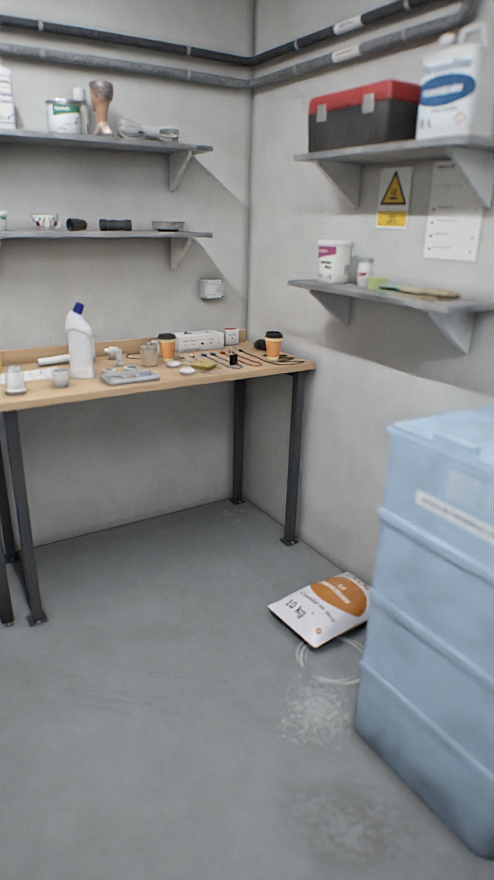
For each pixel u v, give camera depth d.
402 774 1.588
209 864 1.368
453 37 1.532
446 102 1.526
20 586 2.413
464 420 1.449
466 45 1.448
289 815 1.494
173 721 1.778
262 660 2.043
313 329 2.486
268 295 2.731
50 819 1.462
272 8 2.345
